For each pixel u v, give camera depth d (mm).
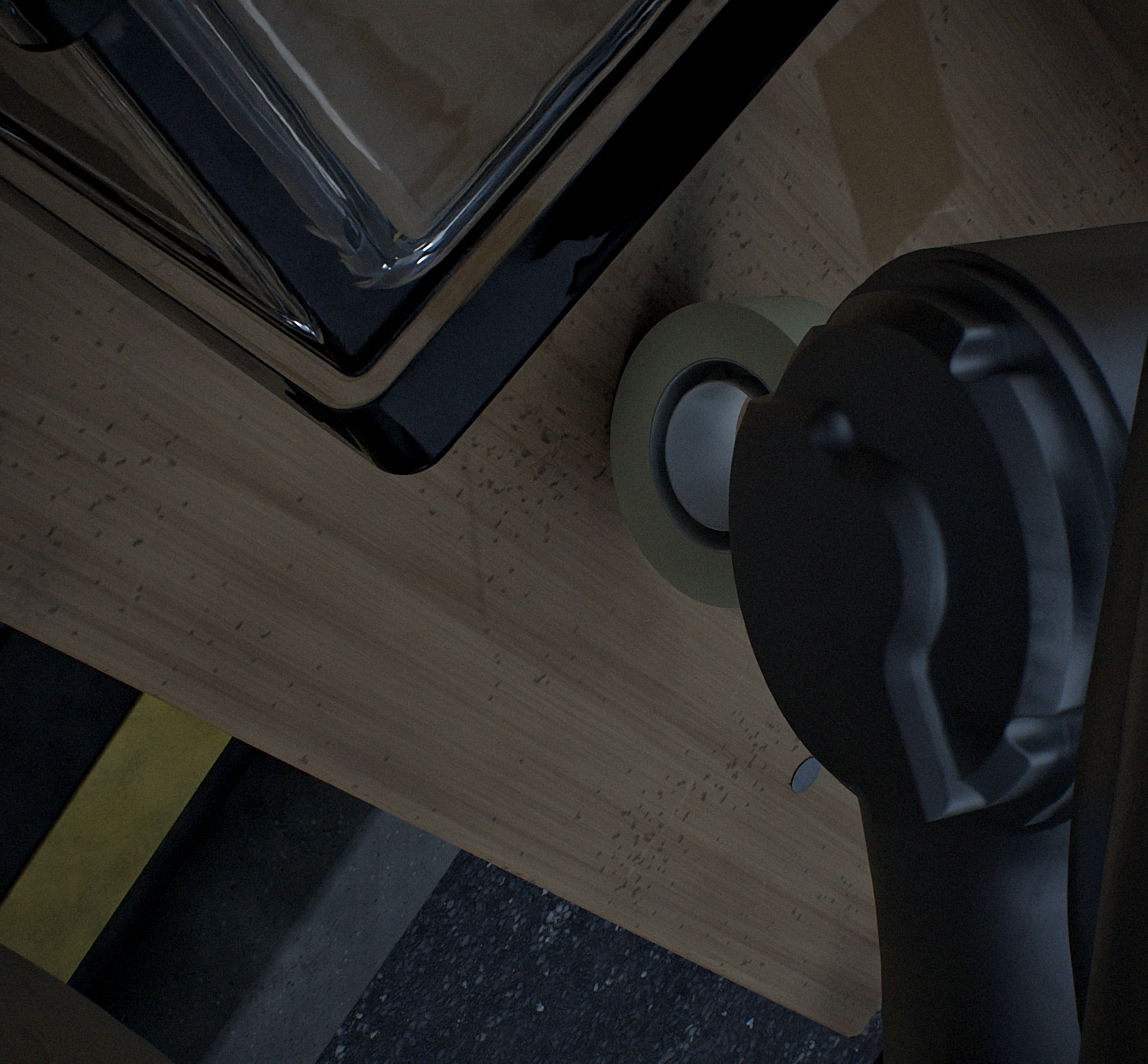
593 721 560
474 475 500
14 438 421
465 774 539
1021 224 584
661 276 510
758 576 323
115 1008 1787
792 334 486
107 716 1641
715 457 518
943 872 326
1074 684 288
